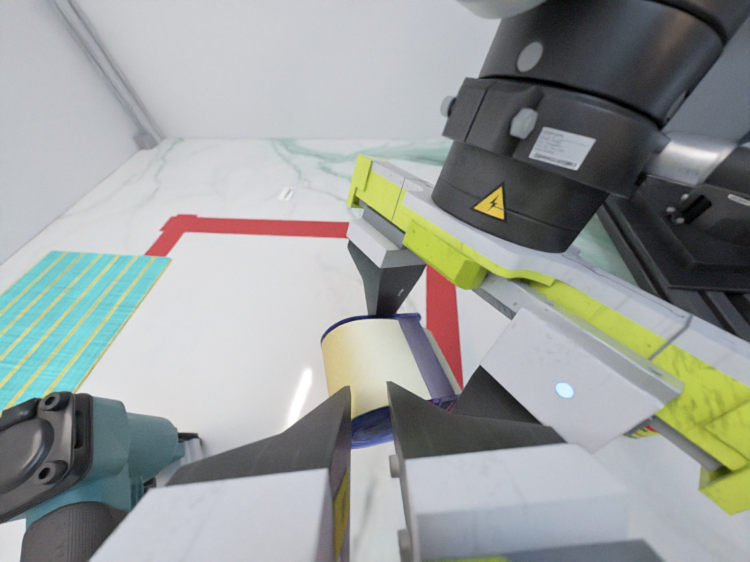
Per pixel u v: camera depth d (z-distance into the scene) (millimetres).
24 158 443
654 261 305
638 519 214
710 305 281
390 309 171
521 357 87
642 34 59
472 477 51
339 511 62
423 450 62
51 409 136
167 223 464
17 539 228
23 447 128
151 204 500
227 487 54
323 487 52
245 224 452
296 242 420
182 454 217
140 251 426
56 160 482
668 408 70
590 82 64
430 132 578
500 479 50
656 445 242
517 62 72
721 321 271
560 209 79
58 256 426
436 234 97
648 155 69
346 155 568
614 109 66
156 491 55
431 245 97
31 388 302
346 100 548
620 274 353
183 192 518
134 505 167
